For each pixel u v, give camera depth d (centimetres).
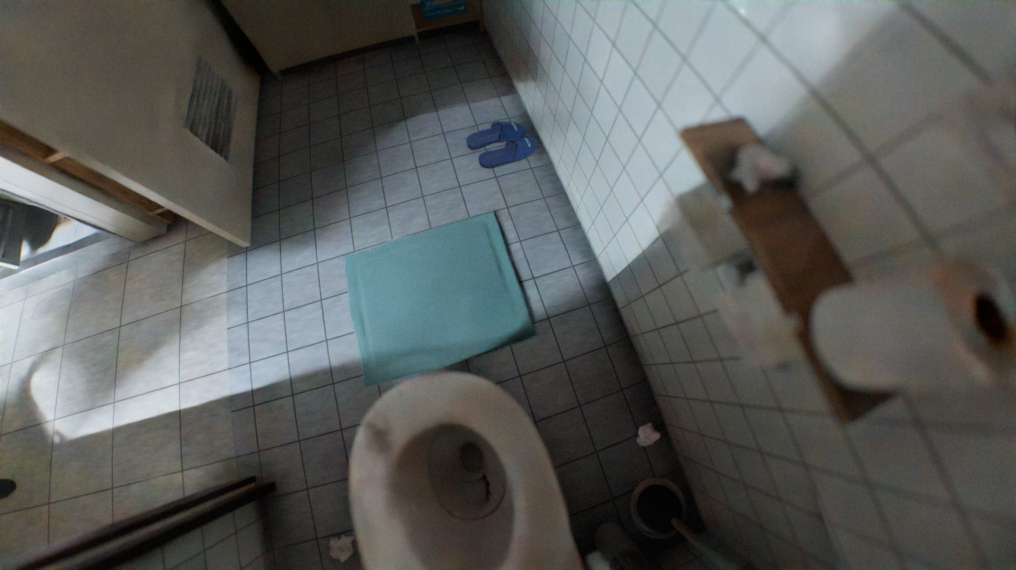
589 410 90.6
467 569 51.3
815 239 31.6
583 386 93.0
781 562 50.3
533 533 45.9
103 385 87.7
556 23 79.3
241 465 82.0
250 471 81.6
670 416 84.1
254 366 92.5
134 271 102.8
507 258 106.1
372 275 103.2
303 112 130.7
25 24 43.6
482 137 122.7
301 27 119.2
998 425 19.8
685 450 79.8
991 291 17.6
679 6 41.2
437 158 121.2
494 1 122.6
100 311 96.8
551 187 117.2
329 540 76.3
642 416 90.0
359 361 94.3
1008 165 15.8
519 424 52.0
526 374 94.1
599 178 86.9
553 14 79.0
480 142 121.6
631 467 84.9
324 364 93.6
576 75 79.4
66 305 97.1
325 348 95.3
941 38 18.0
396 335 96.6
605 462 85.5
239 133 113.1
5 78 40.1
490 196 115.4
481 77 138.3
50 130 47.2
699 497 77.6
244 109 119.6
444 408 52.6
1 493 69.6
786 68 30.6
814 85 28.5
